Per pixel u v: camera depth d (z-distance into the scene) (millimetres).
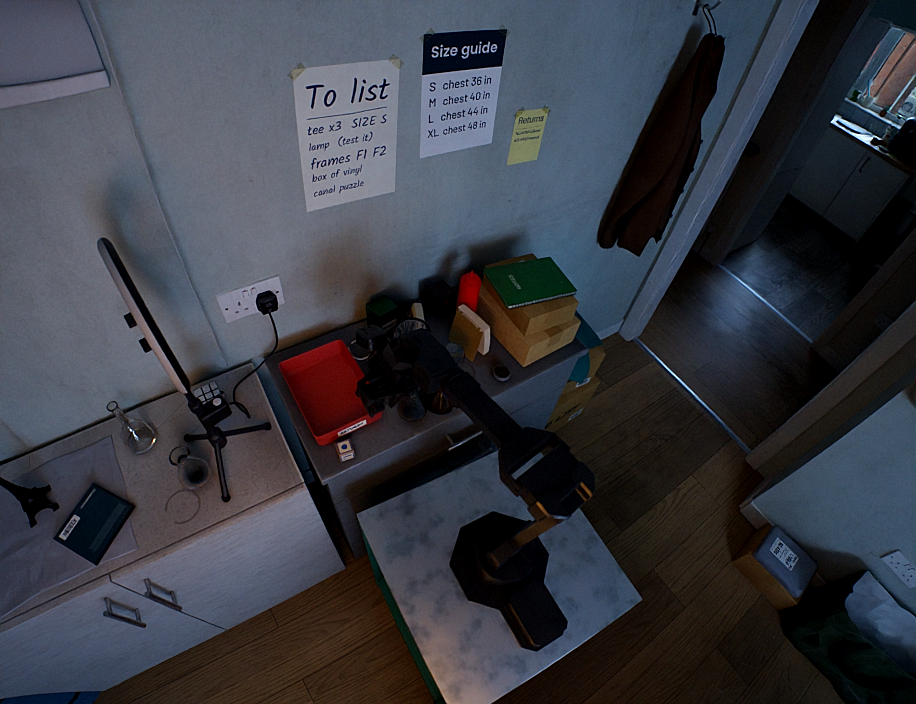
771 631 1542
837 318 2456
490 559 821
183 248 806
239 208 821
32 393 783
